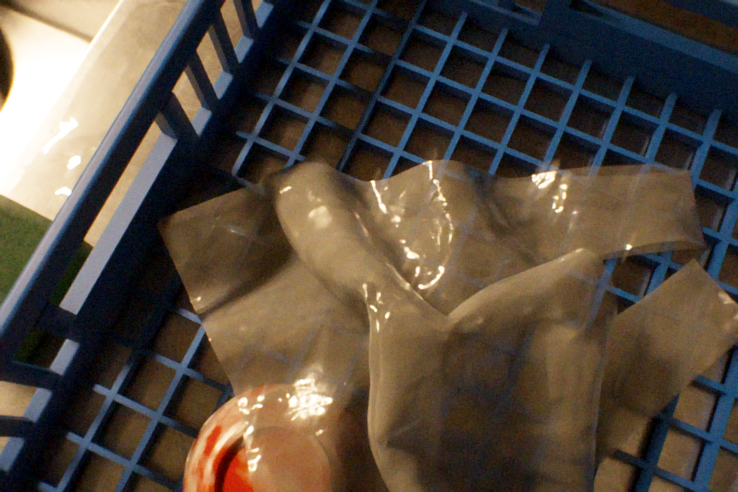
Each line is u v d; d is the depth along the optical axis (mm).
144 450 376
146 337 390
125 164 339
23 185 427
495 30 453
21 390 393
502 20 441
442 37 444
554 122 428
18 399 392
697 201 427
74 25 757
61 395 376
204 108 414
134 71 450
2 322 303
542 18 423
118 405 391
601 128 441
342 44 445
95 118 440
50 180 428
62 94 445
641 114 430
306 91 446
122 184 428
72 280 402
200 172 431
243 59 423
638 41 406
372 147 429
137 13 461
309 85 448
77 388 391
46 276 314
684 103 440
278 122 440
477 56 445
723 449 383
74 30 770
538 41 445
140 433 387
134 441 386
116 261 372
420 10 450
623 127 441
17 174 429
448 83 435
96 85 447
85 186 320
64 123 439
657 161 435
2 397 392
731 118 434
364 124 427
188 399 393
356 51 446
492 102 432
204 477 342
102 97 444
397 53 441
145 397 393
